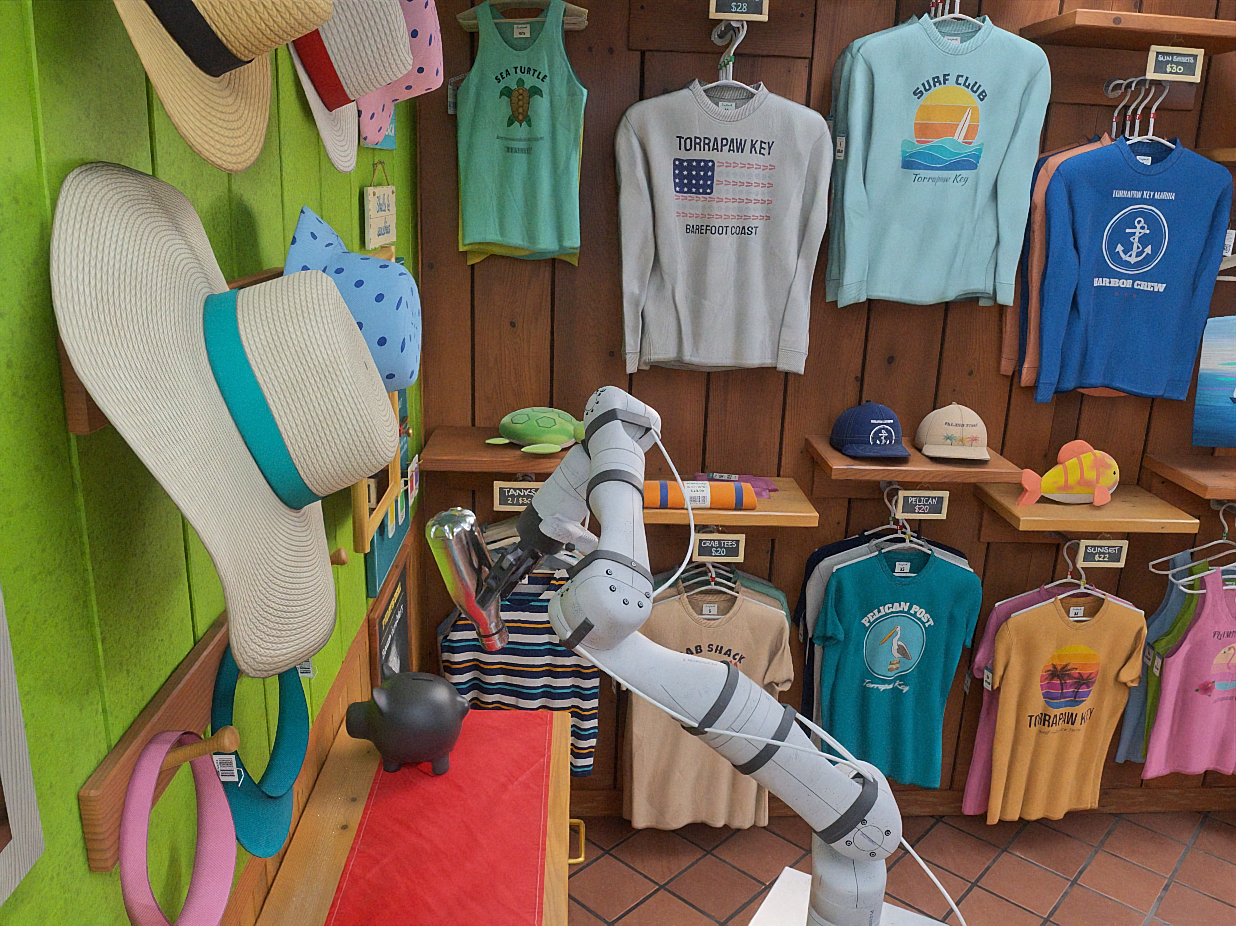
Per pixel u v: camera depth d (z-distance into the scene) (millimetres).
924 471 2342
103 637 823
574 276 2482
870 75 2156
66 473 757
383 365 1154
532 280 2480
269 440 755
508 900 1287
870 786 1159
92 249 672
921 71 2152
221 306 770
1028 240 2375
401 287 1155
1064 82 2372
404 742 1505
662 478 2598
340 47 1054
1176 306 2319
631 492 1209
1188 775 2968
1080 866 2740
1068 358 2348
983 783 2760
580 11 2062
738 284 2276
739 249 2254
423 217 2427
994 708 2691
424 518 2635
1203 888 2653
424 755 1523
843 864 1220
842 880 1203
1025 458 2660
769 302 2294
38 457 715
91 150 780
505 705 2558
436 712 1517
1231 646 2591
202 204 1021
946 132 2194
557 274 2479
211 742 859
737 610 2491
